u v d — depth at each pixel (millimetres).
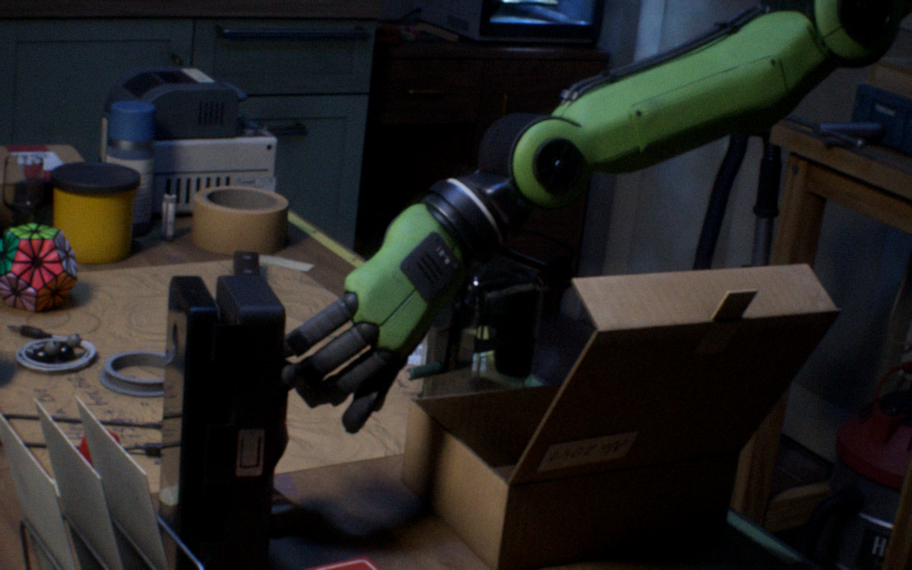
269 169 1761
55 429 820
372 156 4140
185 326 920
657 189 3958
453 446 1082
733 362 1006
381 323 1023
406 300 1035
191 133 1699
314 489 1130
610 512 1070
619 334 925
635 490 1074
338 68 3388
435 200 1064
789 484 3323
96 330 1373
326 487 1135
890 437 2646
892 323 3241
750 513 2798
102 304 1437
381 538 1070
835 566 2739
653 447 1054
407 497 1136
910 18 3123
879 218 2451
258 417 950
